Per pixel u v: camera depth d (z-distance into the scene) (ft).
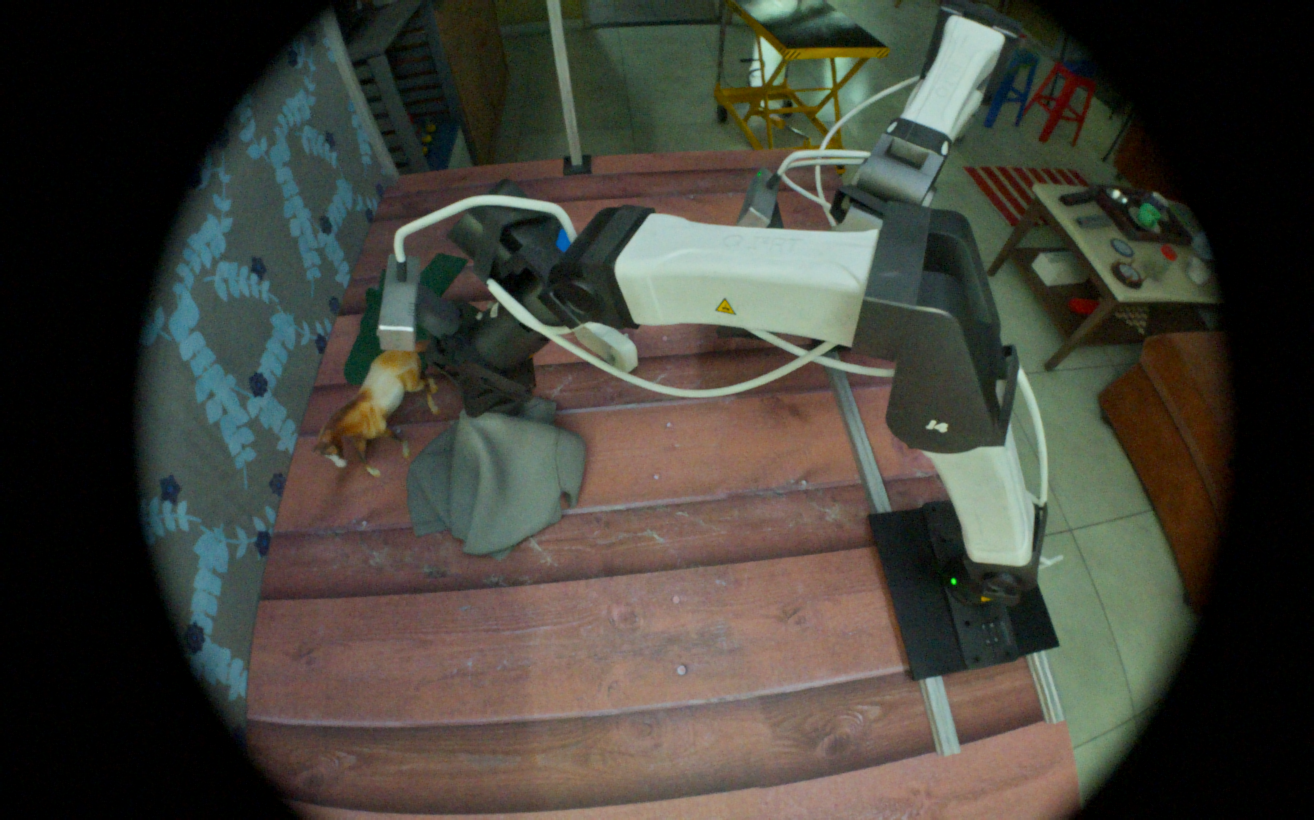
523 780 1.511
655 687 1.681
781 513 2.023
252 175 1.815
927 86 1.465
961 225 0.843
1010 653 1.637
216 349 1.646
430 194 3.080
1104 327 5.414
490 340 1.332
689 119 8.281
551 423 2.135
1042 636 1.695
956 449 0.976
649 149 7.737
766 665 1.726
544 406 2.123
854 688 1.688
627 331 2.502
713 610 1.821
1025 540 1.283
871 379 2.387
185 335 1.477
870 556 1.939
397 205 3.022
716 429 2.220
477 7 6.329
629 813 1.475
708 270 0.951
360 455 1.922
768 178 1.616
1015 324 6.011
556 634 1.761
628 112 8.373
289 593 1.780
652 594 1.845
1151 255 4.753
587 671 1.700
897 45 10.722
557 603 1.818
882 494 2.006
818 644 1.766
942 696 1.613
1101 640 4.036
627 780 1.527
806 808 1.490
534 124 8.133
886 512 1.945
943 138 1.434
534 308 1.273
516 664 1.702
